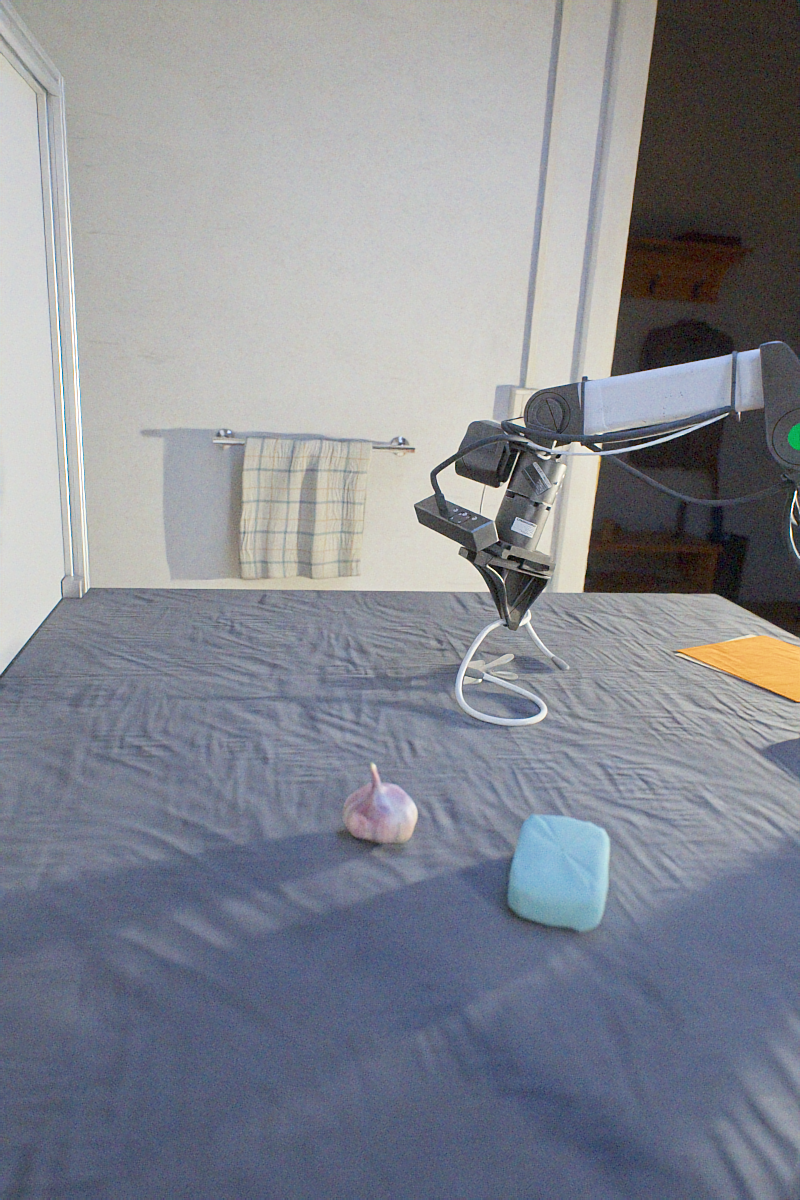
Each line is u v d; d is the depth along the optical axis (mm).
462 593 1354
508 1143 400
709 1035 474
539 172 1502
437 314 1547
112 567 1589
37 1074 421
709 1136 411
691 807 724
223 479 1574
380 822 619
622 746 834
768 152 3683
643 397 839
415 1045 454
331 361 1542
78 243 1419
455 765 773
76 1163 377
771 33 3540
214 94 1386
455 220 1504
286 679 951
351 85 1414
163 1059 435
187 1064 433
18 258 968
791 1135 414
